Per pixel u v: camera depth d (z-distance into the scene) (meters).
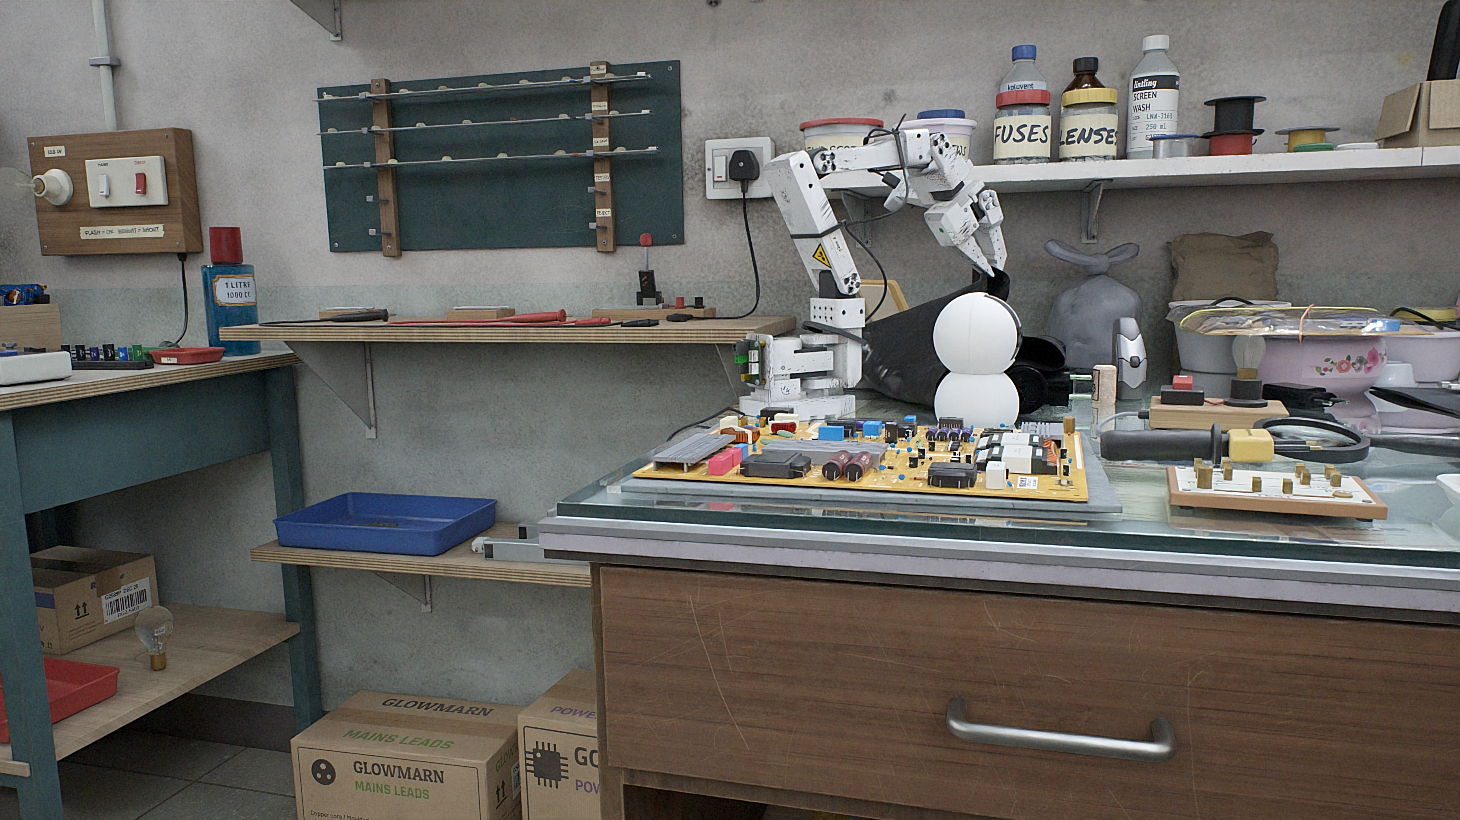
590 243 1.612
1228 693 0.536
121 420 1.489
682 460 0.677
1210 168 1.127
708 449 0.708
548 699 1.605
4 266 1.971
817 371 0.967
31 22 1.862
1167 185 1.332
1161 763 0.552
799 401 0.950
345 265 1.753
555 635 1.749
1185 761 0.548
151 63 1.802
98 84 1.841
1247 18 1.313
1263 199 1.340
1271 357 1.033
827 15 1.461
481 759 1.577
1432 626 0.505
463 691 1.821
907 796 0.597
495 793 1.603
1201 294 1.326
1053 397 0.941
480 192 1.653
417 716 1.730
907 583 0.569
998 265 1.061
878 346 1.095
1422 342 1.097
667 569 0.621
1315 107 1.307
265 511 1.884
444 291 1.706
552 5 1.575
